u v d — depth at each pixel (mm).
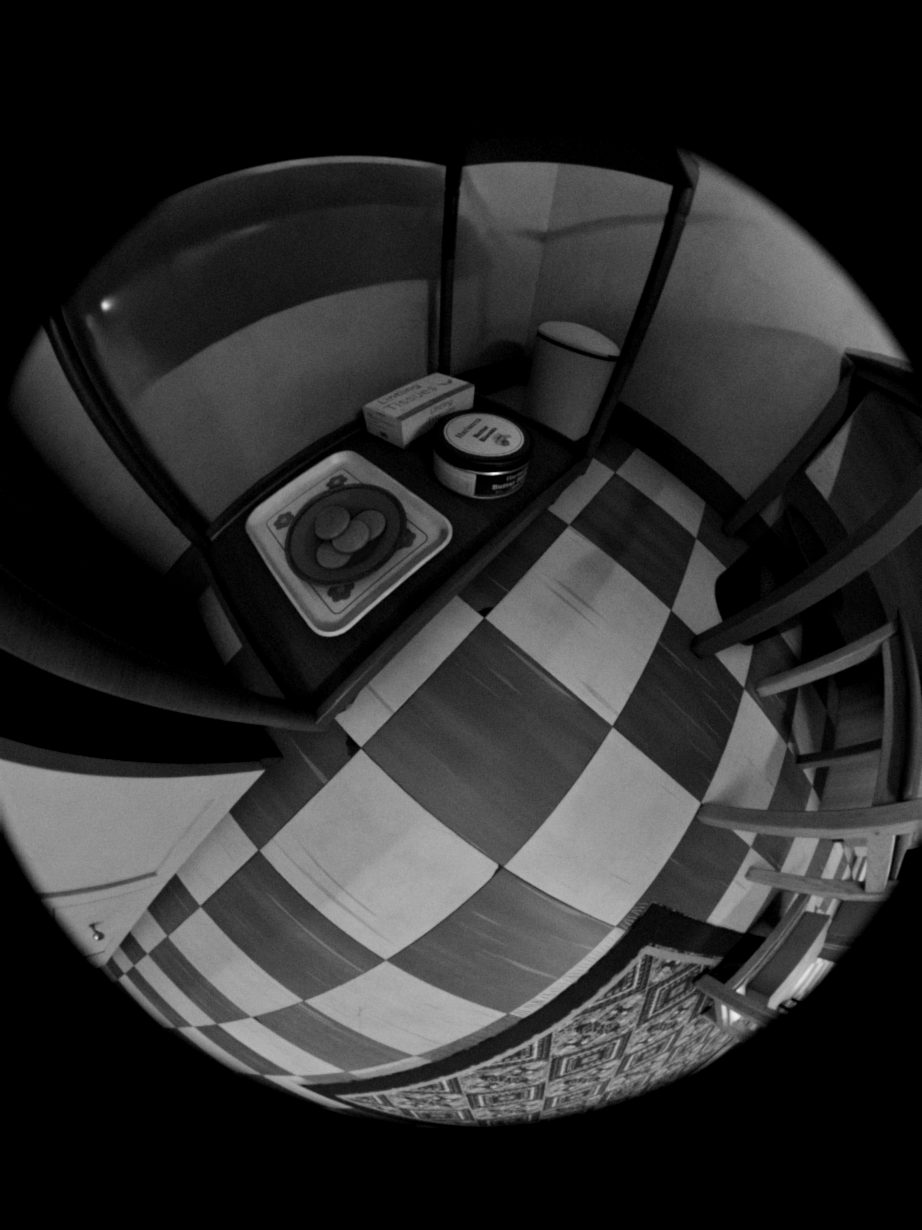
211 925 202
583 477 683
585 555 582
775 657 518
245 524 419
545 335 472
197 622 441
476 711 451
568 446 527
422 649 485
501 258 386
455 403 511
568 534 600
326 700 302
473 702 456
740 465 548
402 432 462
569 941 279
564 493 651
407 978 235
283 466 448
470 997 216
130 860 103
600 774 415
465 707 452
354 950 255
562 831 376
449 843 365
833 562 175
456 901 321
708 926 237
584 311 529
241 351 256
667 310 369
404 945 273
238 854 304
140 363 124
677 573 587
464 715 447
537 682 474
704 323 326
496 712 452
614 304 454
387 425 469
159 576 379
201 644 403
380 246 236
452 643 492
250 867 298
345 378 459
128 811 106
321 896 300
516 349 745
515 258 401
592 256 348
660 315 396
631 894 316
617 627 522
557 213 253
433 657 481
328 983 201
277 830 341
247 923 236
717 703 467
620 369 320
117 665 65
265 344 279
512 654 491
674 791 398
